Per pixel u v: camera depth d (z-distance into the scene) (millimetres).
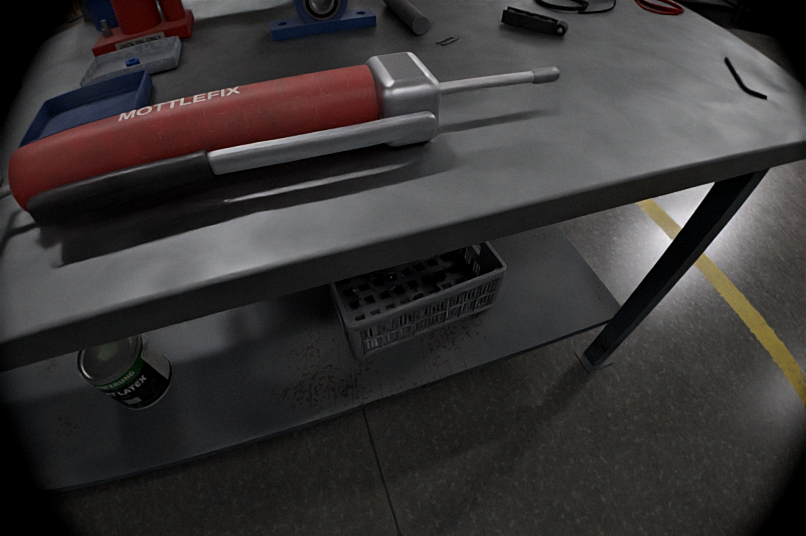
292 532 879
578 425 1048
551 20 490
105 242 252
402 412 1070
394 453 1002
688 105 386
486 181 294
